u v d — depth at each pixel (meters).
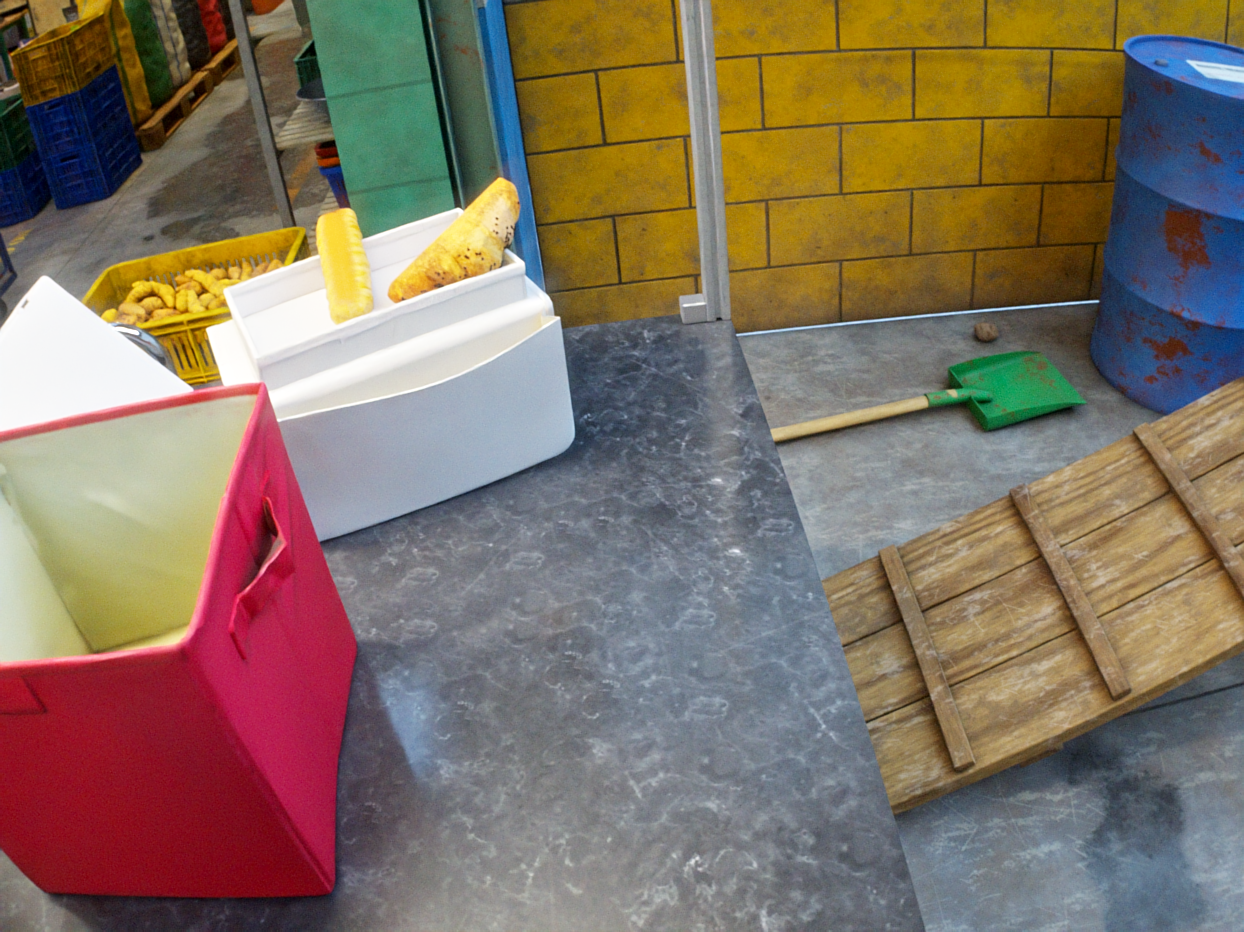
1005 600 1.696
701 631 0.869
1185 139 1.942
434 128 1.803
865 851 0.680
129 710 0.539
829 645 0.839
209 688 0.540
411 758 0.789
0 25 6.051
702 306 1.254
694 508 0.995
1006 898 1.436
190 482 0.768
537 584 0.935
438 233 1.072
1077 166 2.535
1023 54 2.332
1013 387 2.470
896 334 2.753
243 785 0.593
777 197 2.572
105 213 4.395
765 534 0.955
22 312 1.008
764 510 0.982
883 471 2.302
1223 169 1.910
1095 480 1.763
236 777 0.587
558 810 0.739
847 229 2.638
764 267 2.702
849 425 2.409
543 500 1.028
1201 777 1.533
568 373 1.207
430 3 1.687
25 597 0.762
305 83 3.259
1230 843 1.414
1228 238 1.998
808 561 0.921
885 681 1.715
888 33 2.299
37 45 4.016
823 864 0.676
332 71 1.714
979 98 2.410
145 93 5.064
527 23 2.247
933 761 1.552
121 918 0.672
